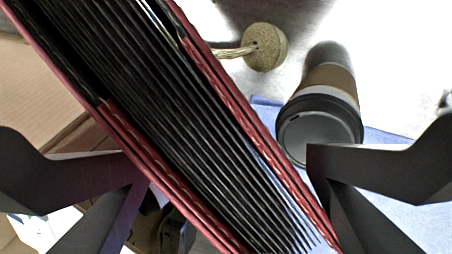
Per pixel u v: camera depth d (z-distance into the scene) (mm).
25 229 579
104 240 76
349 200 87
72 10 77
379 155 66
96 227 80
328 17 288
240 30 325
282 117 238
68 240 76
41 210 53
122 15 83
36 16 76
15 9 67
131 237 447
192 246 567
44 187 54
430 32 261
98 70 80
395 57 284
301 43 310
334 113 218
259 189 99
